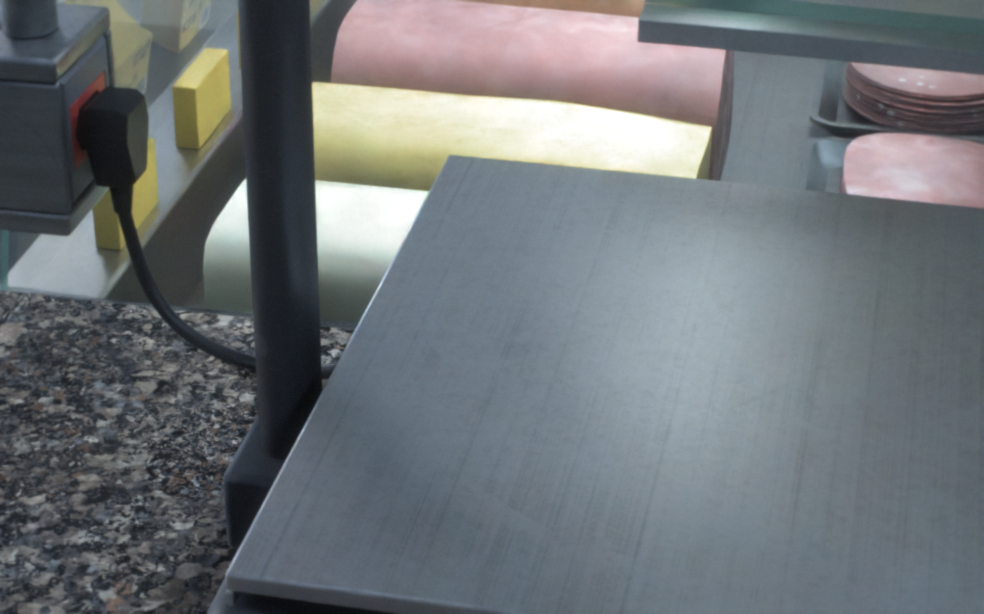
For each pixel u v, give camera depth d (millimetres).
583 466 768
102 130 986
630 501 749
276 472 869
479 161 992
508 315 865
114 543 910
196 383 1027
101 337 1065
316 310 853
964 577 709
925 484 758
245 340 1063
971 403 807
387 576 710
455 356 836
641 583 707
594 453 776
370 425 792
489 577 709
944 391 814
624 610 694
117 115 983
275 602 723
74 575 889
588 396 810
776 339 849
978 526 735
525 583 707
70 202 990
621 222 938
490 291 882
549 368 828
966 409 803
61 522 923
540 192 964
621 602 697
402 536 730
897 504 747
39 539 912
